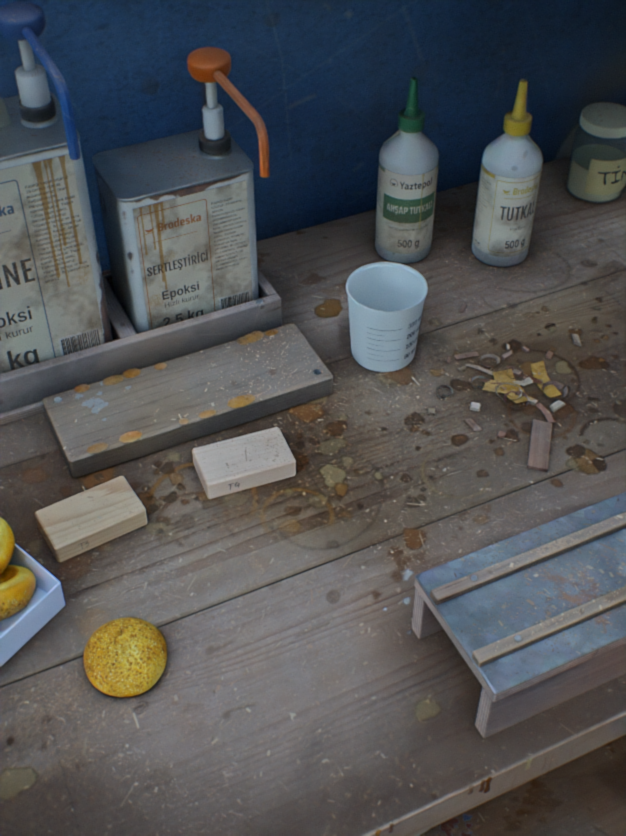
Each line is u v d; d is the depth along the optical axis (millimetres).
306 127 1413
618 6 1514
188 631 1001
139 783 894
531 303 1348
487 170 1321
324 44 1347
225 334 1258
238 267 1229
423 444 1173
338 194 1507
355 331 1233
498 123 1553
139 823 869
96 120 1277
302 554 1065
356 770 903
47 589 1022
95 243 1126
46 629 1002
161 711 942
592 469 1147
